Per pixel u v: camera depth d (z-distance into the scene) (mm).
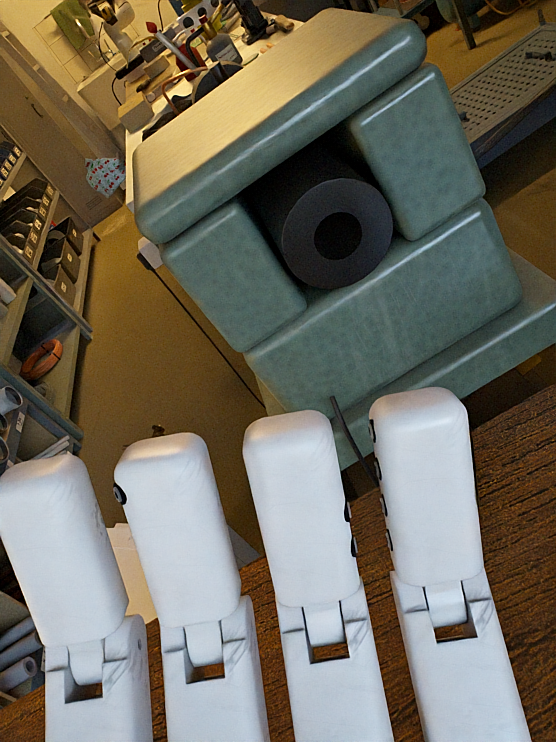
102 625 97
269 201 623
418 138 576
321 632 98
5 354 2451
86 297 3865
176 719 94
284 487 89
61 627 96
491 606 95
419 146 581
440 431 86
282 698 561
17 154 4006
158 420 2391
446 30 3667
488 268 673
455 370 718
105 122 4539
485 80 2480
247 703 94
